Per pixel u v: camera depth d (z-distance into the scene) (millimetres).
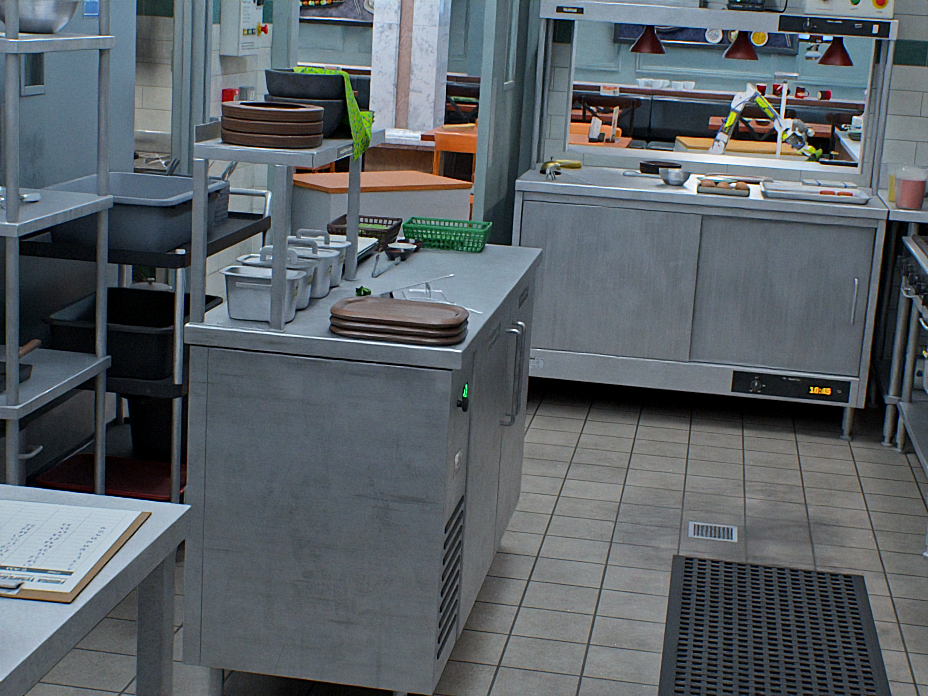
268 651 3409
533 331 6192
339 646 3380
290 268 3460
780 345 6076
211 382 3305
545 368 6208
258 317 3346
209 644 3429
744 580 4513
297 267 3444
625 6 6257
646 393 6655
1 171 4265
